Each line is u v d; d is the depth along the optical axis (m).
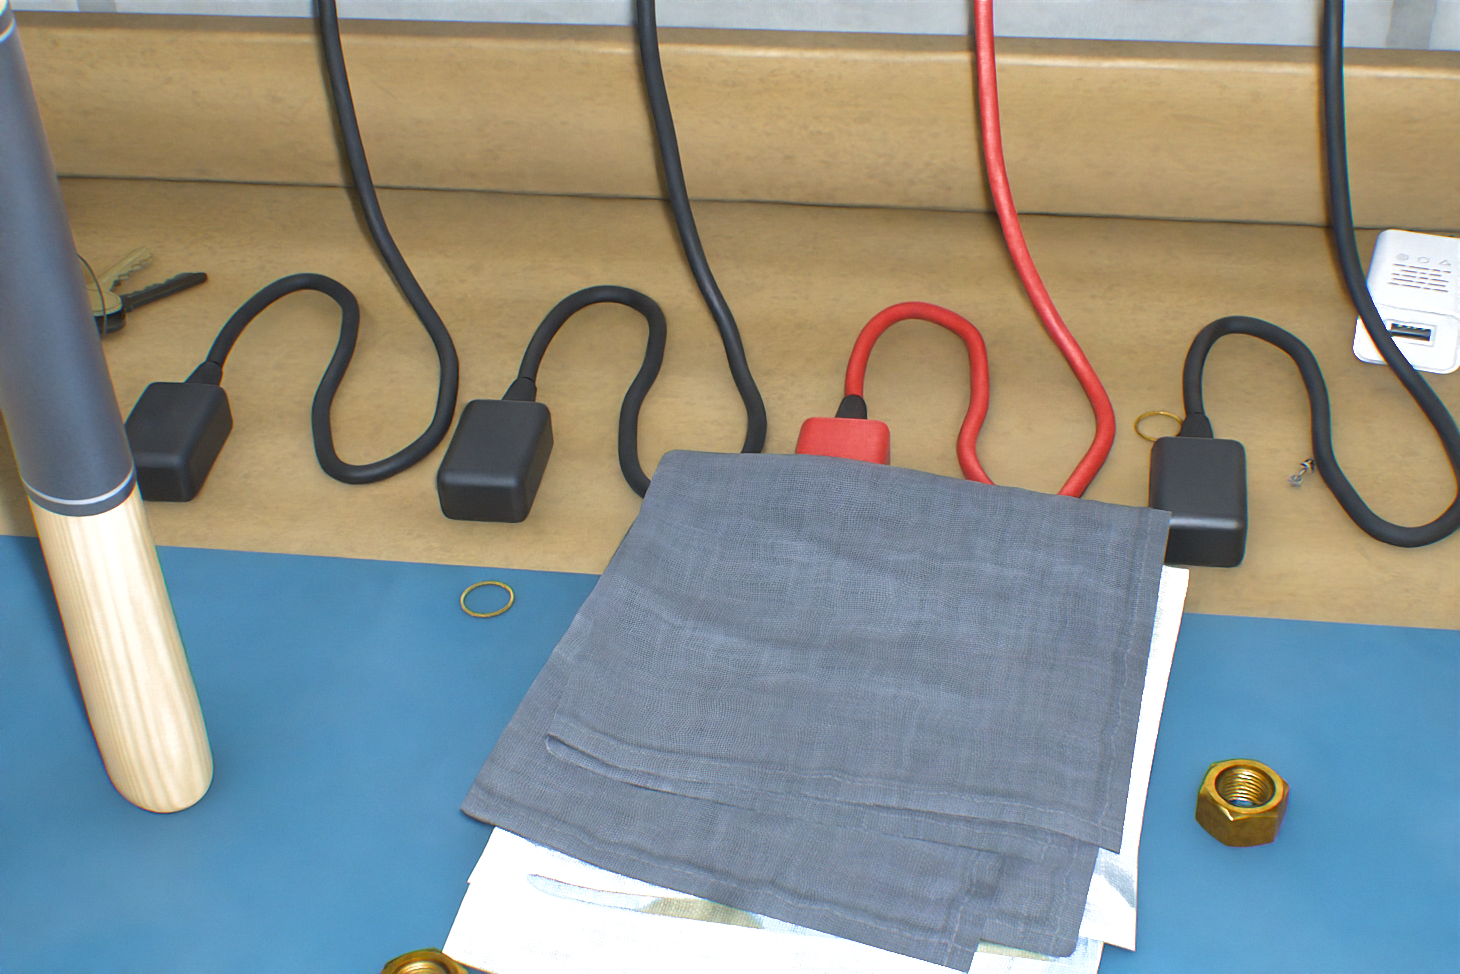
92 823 0.557
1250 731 0.564
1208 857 0.531
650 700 0.562
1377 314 0.673
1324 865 0.528
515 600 0.617
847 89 0.748
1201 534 0.610
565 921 0.520
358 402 0.699
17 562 0.640
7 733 0.584
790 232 0.767
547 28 0.764
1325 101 0.652
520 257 0.762
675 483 0.618
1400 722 0.564
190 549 0.641
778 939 0.512
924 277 0.741
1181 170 0.748
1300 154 0.737
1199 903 0.520
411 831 0.550
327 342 0.727
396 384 0.706
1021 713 0.554
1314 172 0.740
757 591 0.592
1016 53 0.734
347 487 0.665
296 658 0.602
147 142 0.804
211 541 0.648
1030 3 0.742
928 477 0.615
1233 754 0.558
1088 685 0.562
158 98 0.792
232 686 0.594
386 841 0.548
